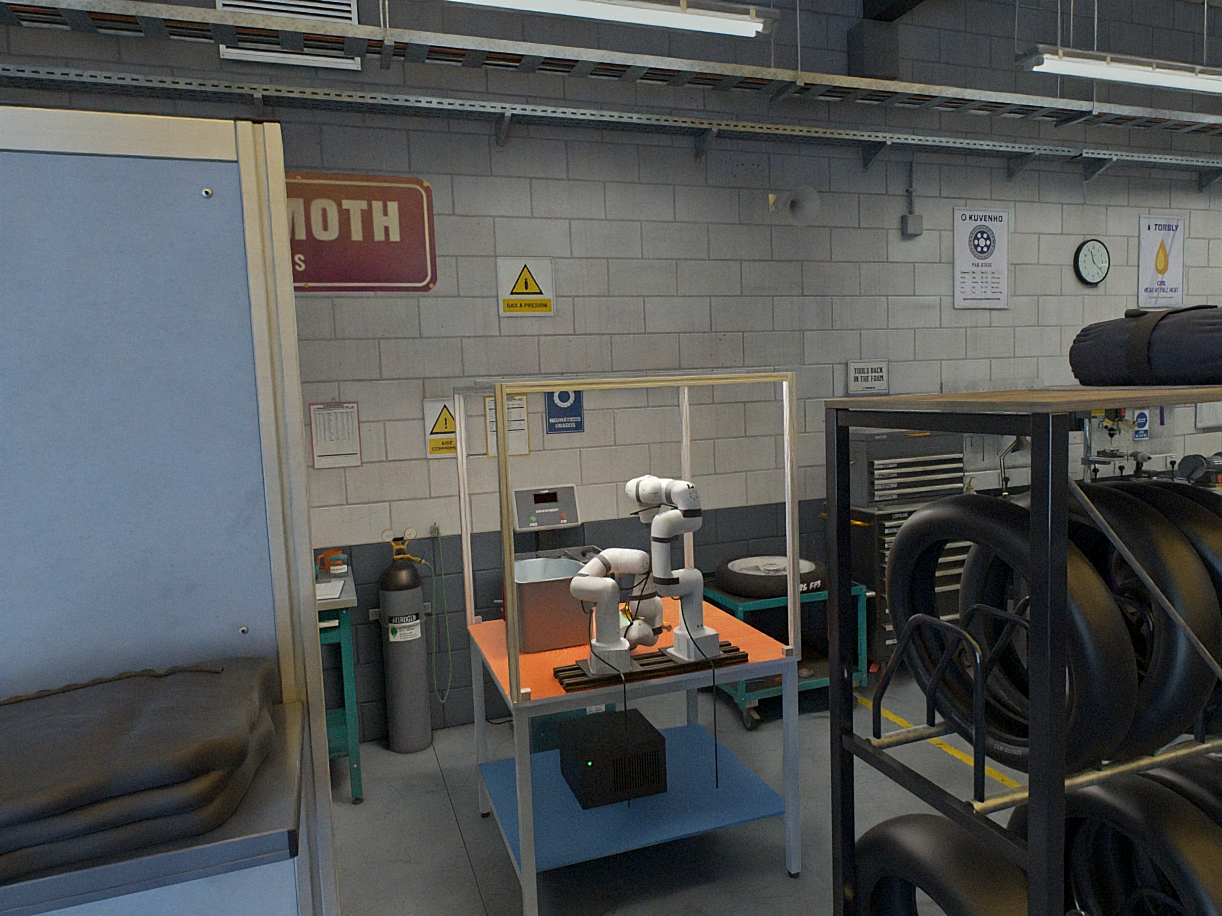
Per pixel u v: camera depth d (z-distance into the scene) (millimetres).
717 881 2784
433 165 3928
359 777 3403
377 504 3953
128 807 554
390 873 2908
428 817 3280
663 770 2941
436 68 3900
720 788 2961
